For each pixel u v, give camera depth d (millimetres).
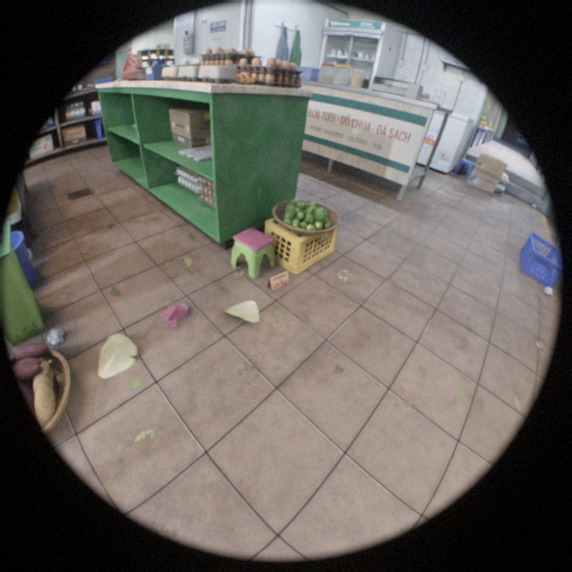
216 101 915
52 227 1466
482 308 1278
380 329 1103
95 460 605
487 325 1181
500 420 796
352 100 2210
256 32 2908
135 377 819
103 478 572
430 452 719
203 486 610
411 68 3541
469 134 3448
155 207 1765
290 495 616
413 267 1505
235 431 734
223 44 3150
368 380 909
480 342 1091
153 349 915
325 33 3514
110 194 1882
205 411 770
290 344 998
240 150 1128
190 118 1411
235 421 757
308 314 1129
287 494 617
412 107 1894
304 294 1226
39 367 655
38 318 869
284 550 506
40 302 1003
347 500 613
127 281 1170
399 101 1941
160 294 1130
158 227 1562
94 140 2883
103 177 2153
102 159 2566
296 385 870
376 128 2186
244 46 3033
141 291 1131
